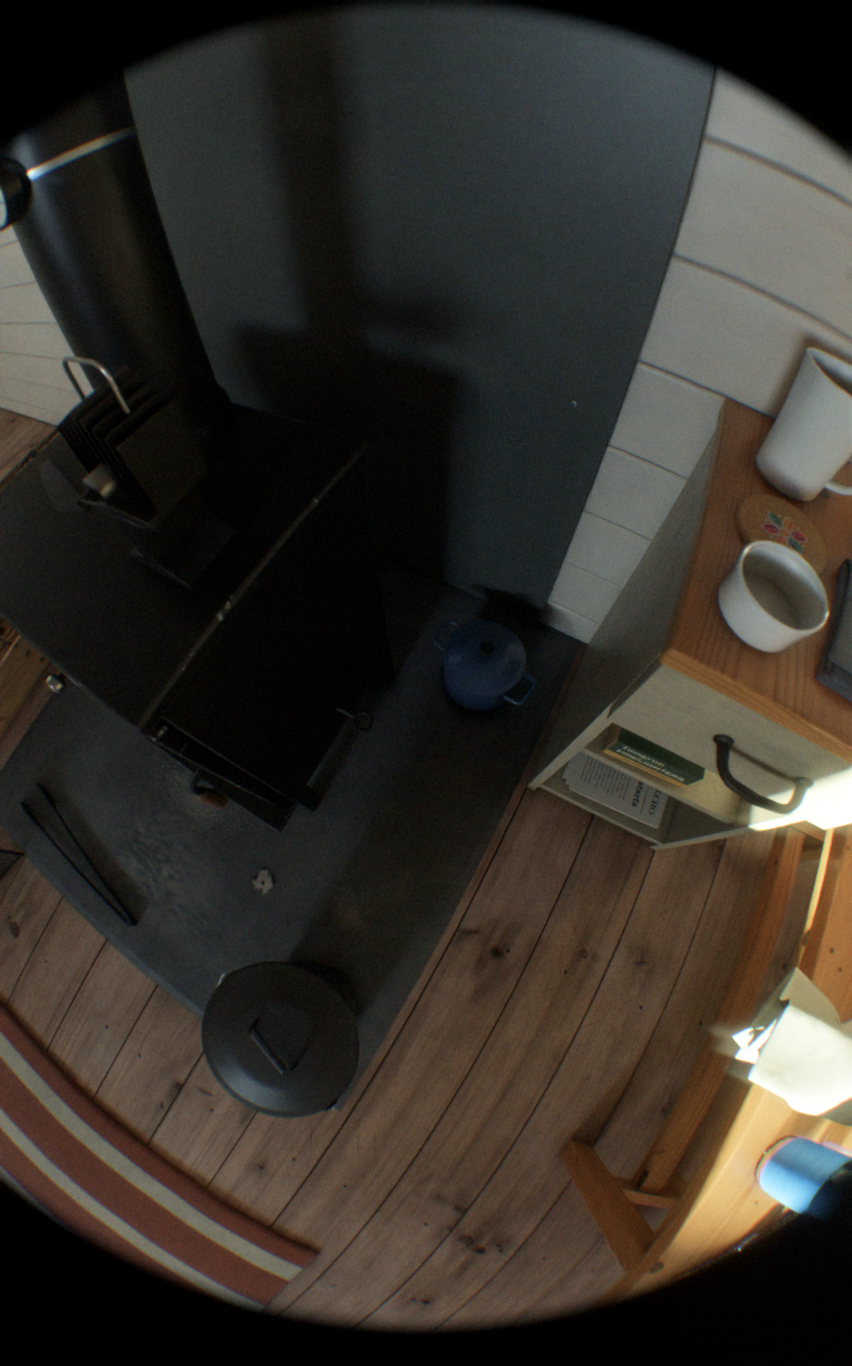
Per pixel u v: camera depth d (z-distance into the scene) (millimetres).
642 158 285
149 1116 635
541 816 909
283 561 454
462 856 873
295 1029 544
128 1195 530
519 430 657
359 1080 697
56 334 997
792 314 351
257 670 500
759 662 322
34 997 720
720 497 396
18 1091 606
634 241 365
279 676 553
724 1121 612
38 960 758
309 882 852
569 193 351
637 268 388
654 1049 701
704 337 432
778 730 343
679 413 530
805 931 474
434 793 926
